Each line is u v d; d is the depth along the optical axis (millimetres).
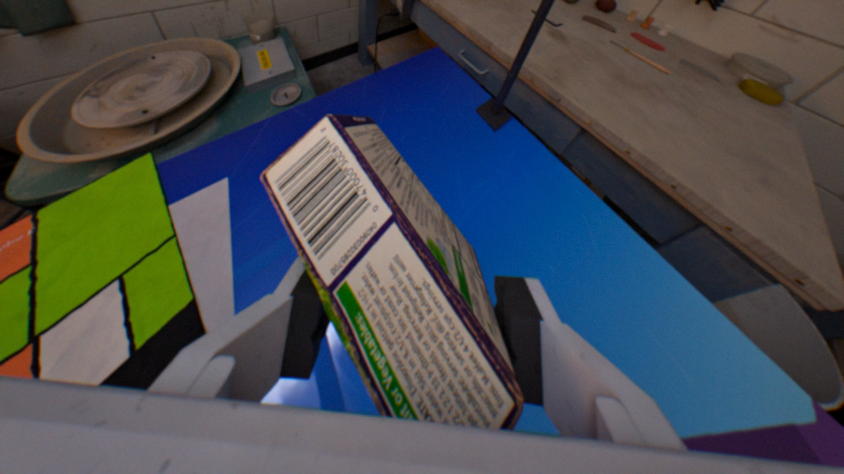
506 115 551
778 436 263
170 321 266
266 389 62
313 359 67
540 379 65
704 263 431
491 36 700
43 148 601
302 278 76
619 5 1005
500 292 79
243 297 288
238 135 440
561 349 62
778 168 466
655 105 561
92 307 266
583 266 358
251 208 357
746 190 418
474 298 72
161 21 957
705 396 278
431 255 68
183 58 876
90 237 309
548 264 354
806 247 357
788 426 269
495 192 424
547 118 606
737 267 398
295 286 73
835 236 715
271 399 238
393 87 584
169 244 314
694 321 327
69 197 338
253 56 990
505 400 56
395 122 508
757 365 303
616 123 500
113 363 241
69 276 281
